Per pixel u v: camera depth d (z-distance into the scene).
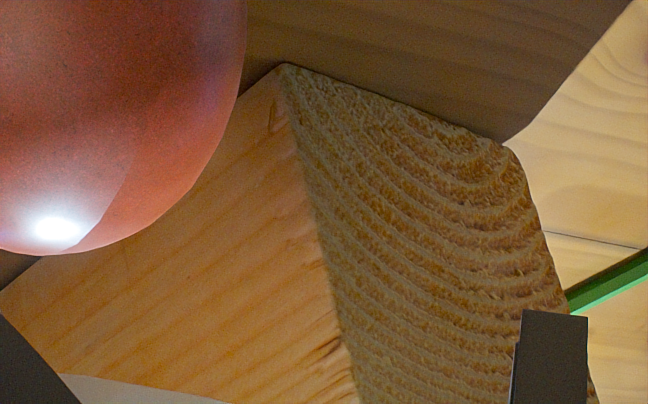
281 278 0.292
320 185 0.297
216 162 0.316
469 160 0.348
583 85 0.353
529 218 0.354
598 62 0.345
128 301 0.329
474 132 0.361
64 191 0.227
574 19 0.326
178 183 0.240
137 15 0.215
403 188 0.320
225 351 0.300
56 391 0.056
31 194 0.227
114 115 0.220
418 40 0.319
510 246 0.341
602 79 0.353
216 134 0.241
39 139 0.221
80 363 0.338
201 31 0.222
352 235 0.296
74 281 0.347
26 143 0.221
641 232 0.441
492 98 0.349
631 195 0.416
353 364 0.275
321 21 0.304
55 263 0.354
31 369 0.058
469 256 0.325
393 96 0.337
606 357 0.535
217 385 0.300
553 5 0.319
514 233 0.345
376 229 0.304
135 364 0.322
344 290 0.285
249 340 0.296
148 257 0.327
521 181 0.361
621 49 0.342
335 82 0.323
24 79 0.217
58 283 0.351
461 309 0.311
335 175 0.303
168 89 0.222
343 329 0.278
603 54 0.342
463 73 0.335
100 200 0.231
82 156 0.223
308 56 0.314
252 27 0.300
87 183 0.226
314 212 0.291
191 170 0.240
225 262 0.306
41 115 0.219
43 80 0.217
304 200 0.293
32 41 0.215
